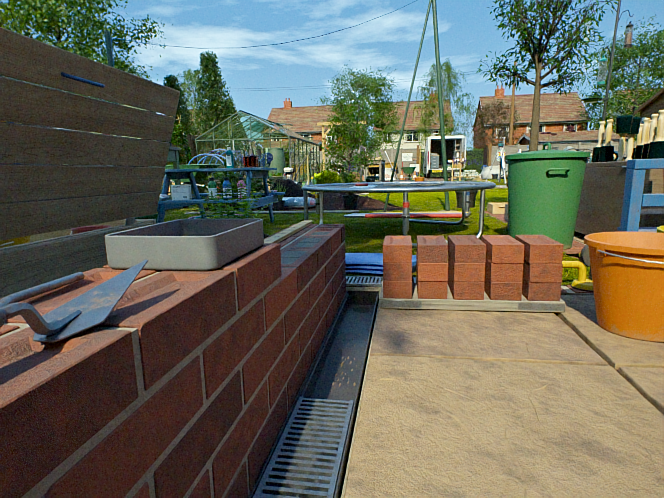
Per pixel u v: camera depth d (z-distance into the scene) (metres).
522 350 1.125
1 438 0.248
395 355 1.130
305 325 1.017
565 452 0.718
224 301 0.553
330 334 1.311
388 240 1.548
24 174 1.271
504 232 3.137
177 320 0.438
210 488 0.524
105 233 1.644
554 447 0.732
